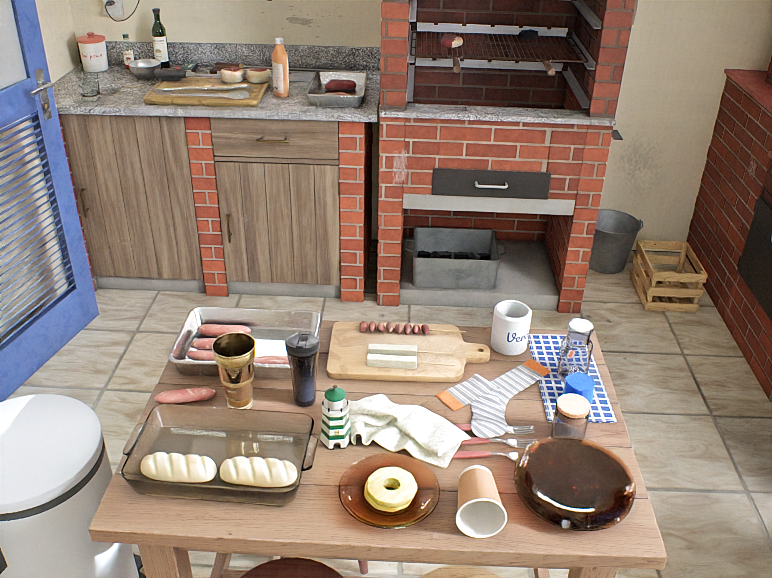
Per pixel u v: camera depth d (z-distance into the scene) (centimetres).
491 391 169.1
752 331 303.1
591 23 277.6
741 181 318.7
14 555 155.7
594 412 163.7
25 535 153.4
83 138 302.7
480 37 323.8
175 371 173.4
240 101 293.9
